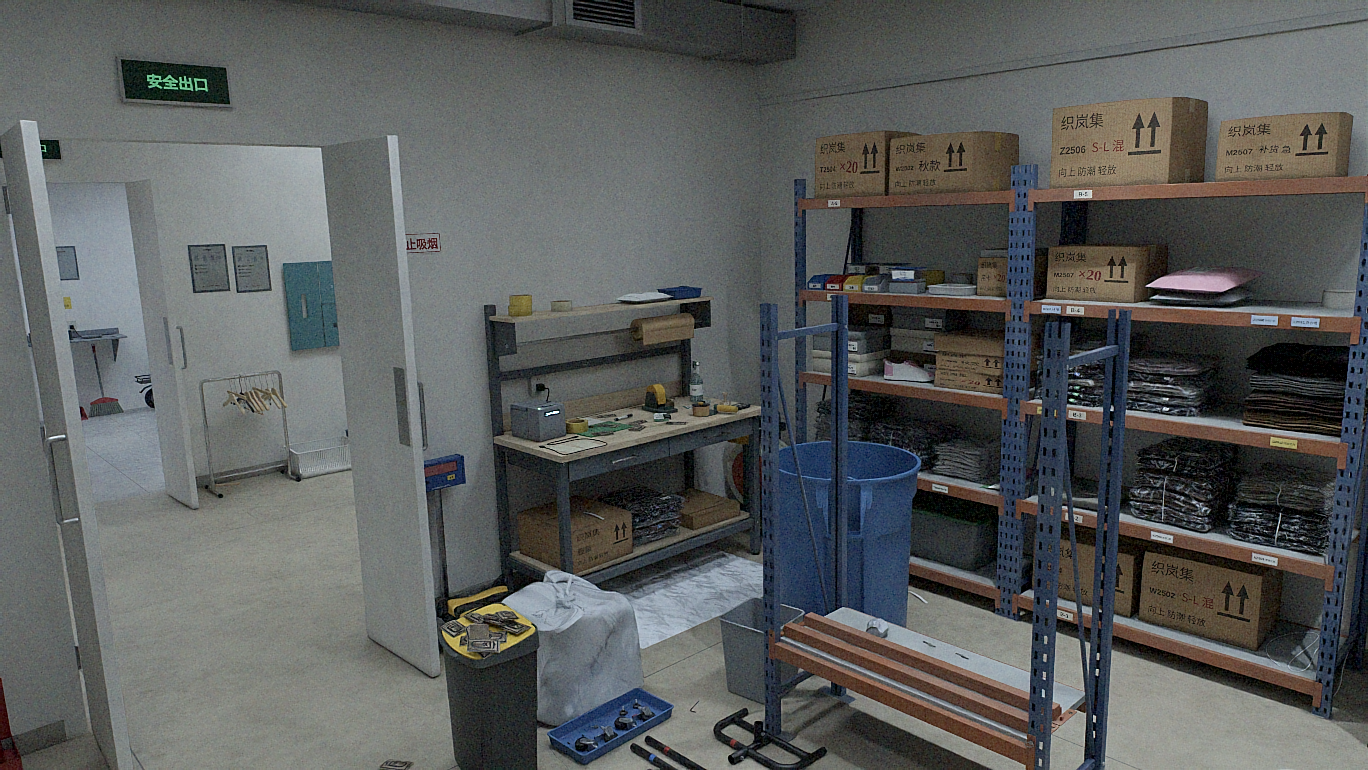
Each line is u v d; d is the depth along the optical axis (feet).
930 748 10.159
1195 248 12.369
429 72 12.948
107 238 29.915
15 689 10.403
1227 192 10.486
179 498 20.078
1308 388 10.433
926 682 8.996
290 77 11.683
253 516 19.002
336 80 12.080
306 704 11.463
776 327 9.667
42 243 8.613
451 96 13.217
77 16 10.092
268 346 21.958
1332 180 9.752
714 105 16.762
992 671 9.410
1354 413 9.904
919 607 13.770
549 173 14.500
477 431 14.135
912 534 14.729
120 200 30.044
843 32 15.939
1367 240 9.606
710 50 15.745
